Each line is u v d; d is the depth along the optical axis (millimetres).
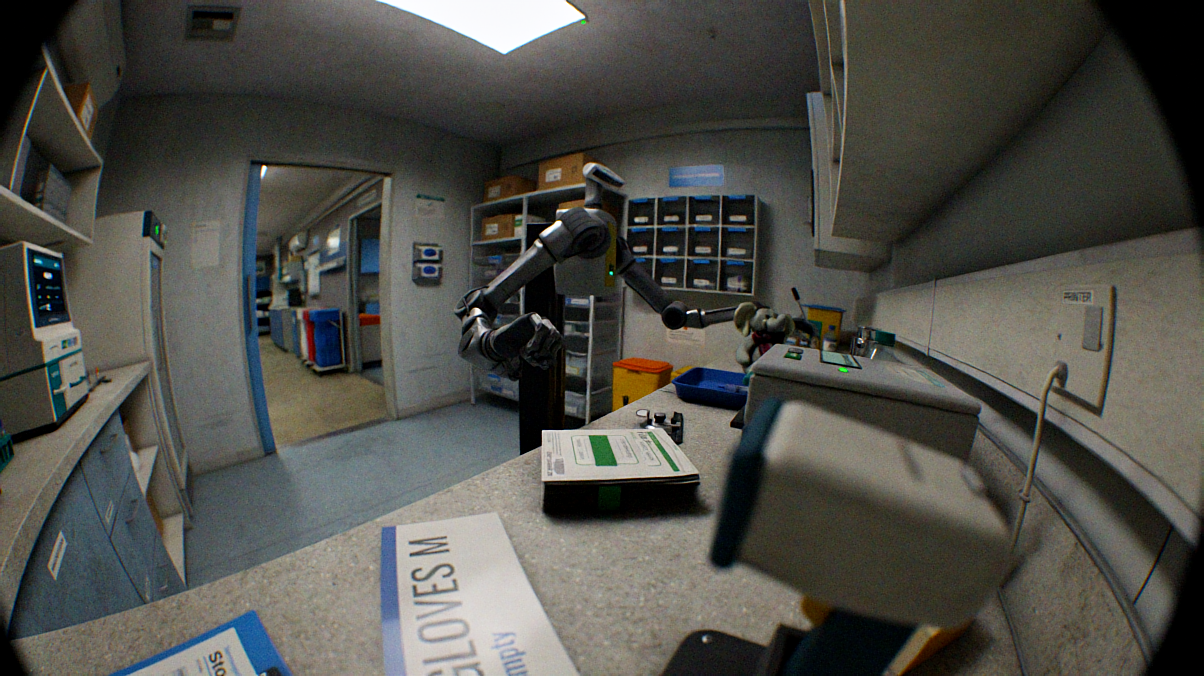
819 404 289
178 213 1178
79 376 324
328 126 1899
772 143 1962
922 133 261
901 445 98
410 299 2889
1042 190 132
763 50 1388
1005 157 188
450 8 1147
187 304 1384
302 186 3549
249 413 1867
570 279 1164
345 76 1547
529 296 1248
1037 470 154
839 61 430
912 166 356
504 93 2176
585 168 1181
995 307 238
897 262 861
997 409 256
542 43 1567
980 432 281
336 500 1687
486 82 1990
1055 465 127
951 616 56
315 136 1846
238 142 1381
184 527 1030
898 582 68
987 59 91
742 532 96
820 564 82
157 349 1160
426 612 199
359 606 201
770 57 1436
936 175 347
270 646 137
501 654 175
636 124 2482
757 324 977
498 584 235
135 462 695
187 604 129
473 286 3426
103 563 203
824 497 81
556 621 218
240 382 1792
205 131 1138
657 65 1761
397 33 1265
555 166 2530
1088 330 78
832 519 80
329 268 4607
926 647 119
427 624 189
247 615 151
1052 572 86
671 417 643
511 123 2730
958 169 295
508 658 173
